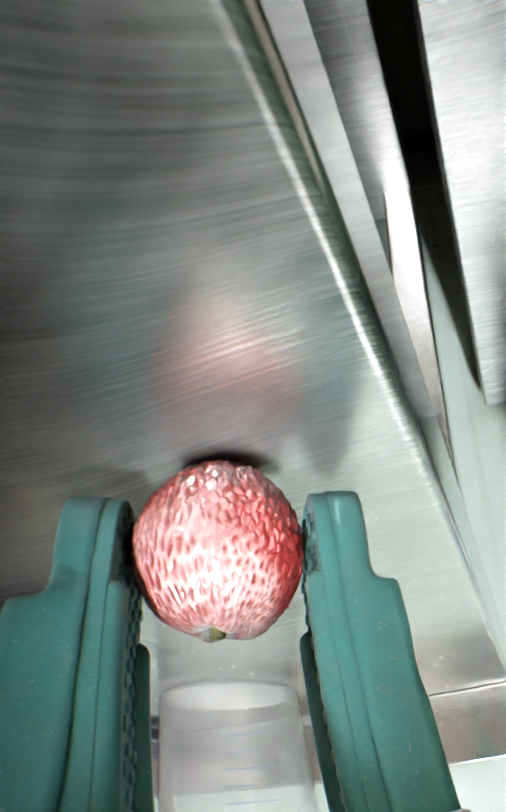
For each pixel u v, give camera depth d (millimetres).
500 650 323
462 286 371
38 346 66
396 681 87
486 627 265
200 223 55
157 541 81
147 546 83
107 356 69
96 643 70
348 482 121
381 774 77
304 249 61
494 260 348
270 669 271
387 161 552
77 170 51
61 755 59
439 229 651
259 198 54
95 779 60
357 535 101
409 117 673
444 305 598
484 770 442
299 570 105
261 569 91
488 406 545
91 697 65
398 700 85
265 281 64
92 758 61
